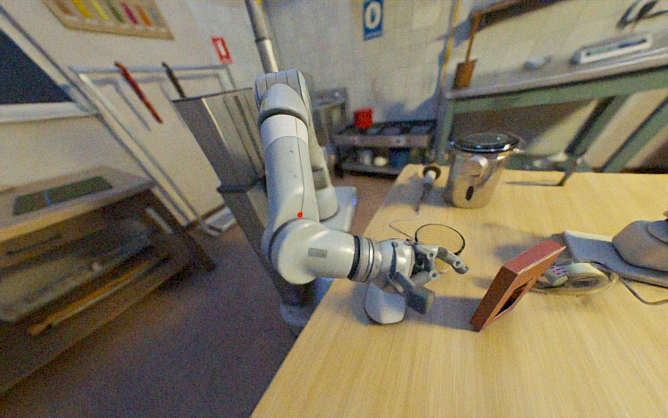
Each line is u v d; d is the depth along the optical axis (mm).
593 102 1619
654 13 1378
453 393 280
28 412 1079
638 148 1274
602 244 414
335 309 392
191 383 1011
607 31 1454
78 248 1566
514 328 329
